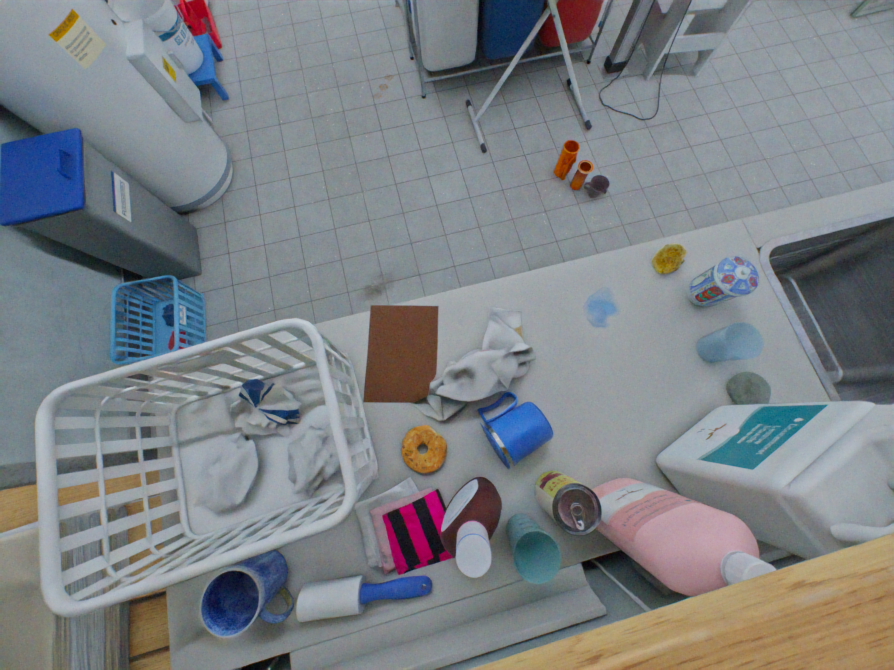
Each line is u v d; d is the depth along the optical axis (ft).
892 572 0.437
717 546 1.059
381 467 1.889
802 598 0.432
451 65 5.793
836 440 1.195
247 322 5.156
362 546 1.796
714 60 6.382
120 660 1.716
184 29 5.375
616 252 2.200
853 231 2.370
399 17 6.601
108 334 4.547
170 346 4.935
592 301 2.119
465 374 1.815
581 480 1.877
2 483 1.289
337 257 5.413
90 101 3.716
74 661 1.526
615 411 1.965
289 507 1.799
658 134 5.987
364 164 5.820
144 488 1.645
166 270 4.976
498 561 1.783
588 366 2.025
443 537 1.409
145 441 1.728
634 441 1.926
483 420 1.893
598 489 1.801
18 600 1.510
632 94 6.190
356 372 2.012
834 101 6.169
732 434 1.583
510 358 1.822
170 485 1.782
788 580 0.467
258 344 2.049
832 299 2.891
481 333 2.070
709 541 1.082
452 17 5.085
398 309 2.102
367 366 2.018
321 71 6.285
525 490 1.864
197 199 5.329
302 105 6.103
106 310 4.608
